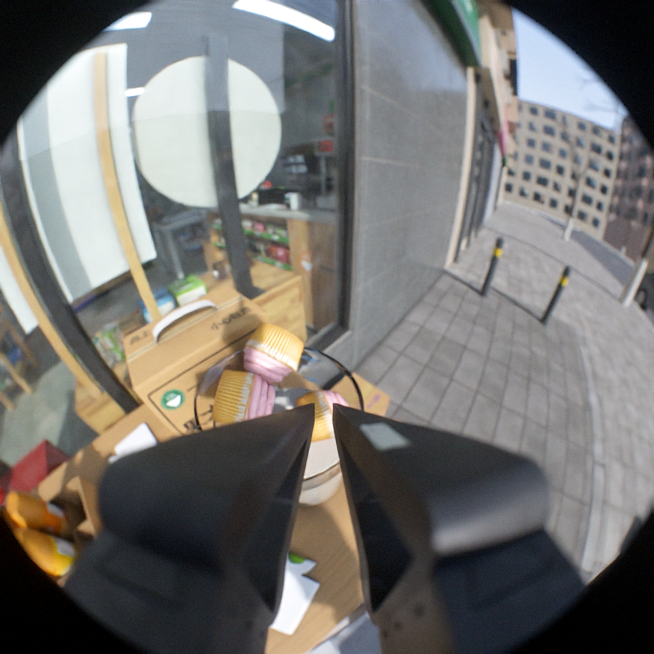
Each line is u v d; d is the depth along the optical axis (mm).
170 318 265
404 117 796
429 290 2324
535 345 1604
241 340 297
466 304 2117
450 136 1315
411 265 1597
